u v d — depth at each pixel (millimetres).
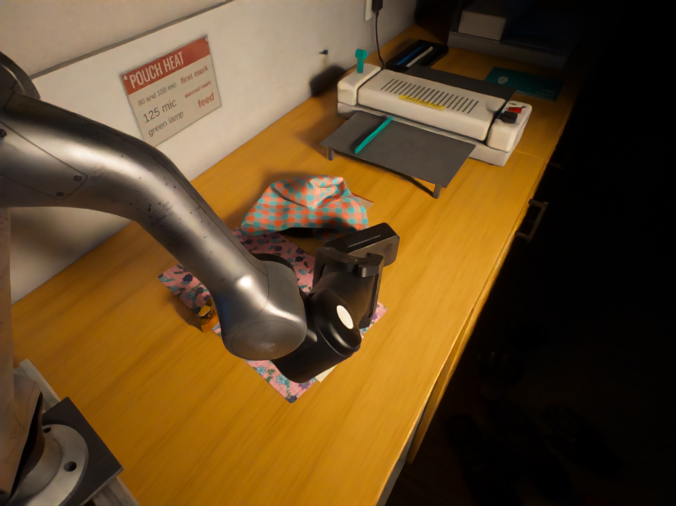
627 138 2770
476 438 1396
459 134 983
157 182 240
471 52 1445
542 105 1190
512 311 1815
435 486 1346
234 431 565
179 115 845
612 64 3560
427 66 1336
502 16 1349
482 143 971
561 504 1316
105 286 734
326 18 1140
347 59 1315
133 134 774
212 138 949
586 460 1386
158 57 758
